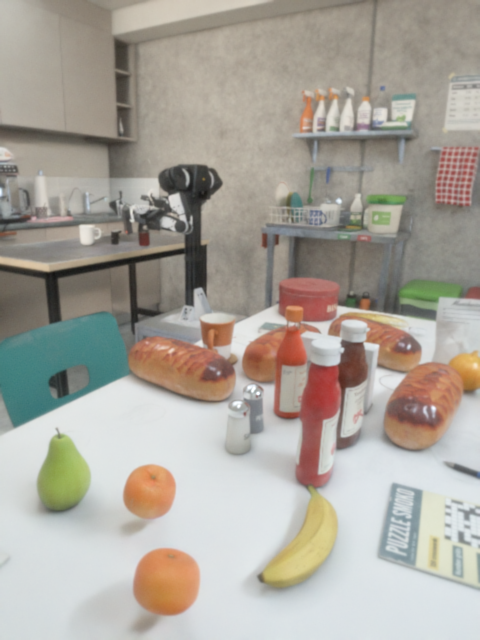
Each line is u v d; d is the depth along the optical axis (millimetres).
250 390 731
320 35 2780
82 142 3687
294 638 400
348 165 2895
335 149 2913
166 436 732
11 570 462
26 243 2776
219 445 711
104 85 3328
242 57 3085
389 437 721
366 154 2819
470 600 439
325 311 1383
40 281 2913
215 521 546
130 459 667
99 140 3719
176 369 855
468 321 990
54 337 1115
